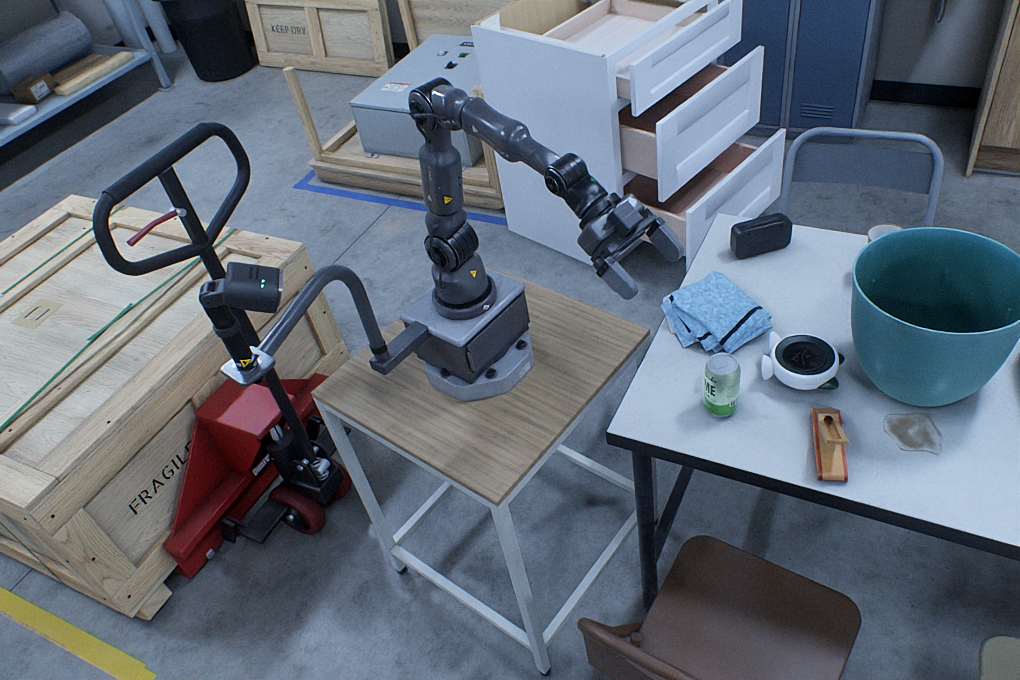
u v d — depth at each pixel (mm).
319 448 2184
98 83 4523
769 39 3322
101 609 2241
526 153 1133
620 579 2106
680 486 2041
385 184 3680
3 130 4193
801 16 3204
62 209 2741
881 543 2087
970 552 2037
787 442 1452
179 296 2309
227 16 4731
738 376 1446
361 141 3752
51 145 4549
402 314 1588
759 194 2950
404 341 1527
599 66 2468
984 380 1378
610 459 2400
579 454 2262
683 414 1532
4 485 1819
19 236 2643
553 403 1596
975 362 1318
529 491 2352
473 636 2041
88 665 2119
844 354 1594
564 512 2282
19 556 2231
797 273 1792
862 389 1521
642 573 1906
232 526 2208
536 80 2699
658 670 1133
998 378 1499
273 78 4853
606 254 1085
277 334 1169
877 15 3220
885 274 1535
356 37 4601
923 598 1964
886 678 1837
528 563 2176
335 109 4424
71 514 1873
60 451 1877
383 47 4531
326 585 2205
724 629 1503
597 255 1088
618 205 1088
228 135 1659
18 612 2268
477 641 2029
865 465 1395
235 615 2173
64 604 2268
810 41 3254
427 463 1533
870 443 1428
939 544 2064
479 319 1545
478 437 1555
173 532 2145
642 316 2852
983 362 1323
